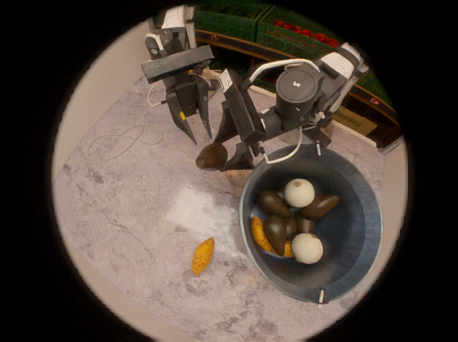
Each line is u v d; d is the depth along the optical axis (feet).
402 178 1.550
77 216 1.629
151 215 1.685
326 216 1.491
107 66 1.826
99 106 2.043
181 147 1.994
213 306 1.399
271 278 0.859
